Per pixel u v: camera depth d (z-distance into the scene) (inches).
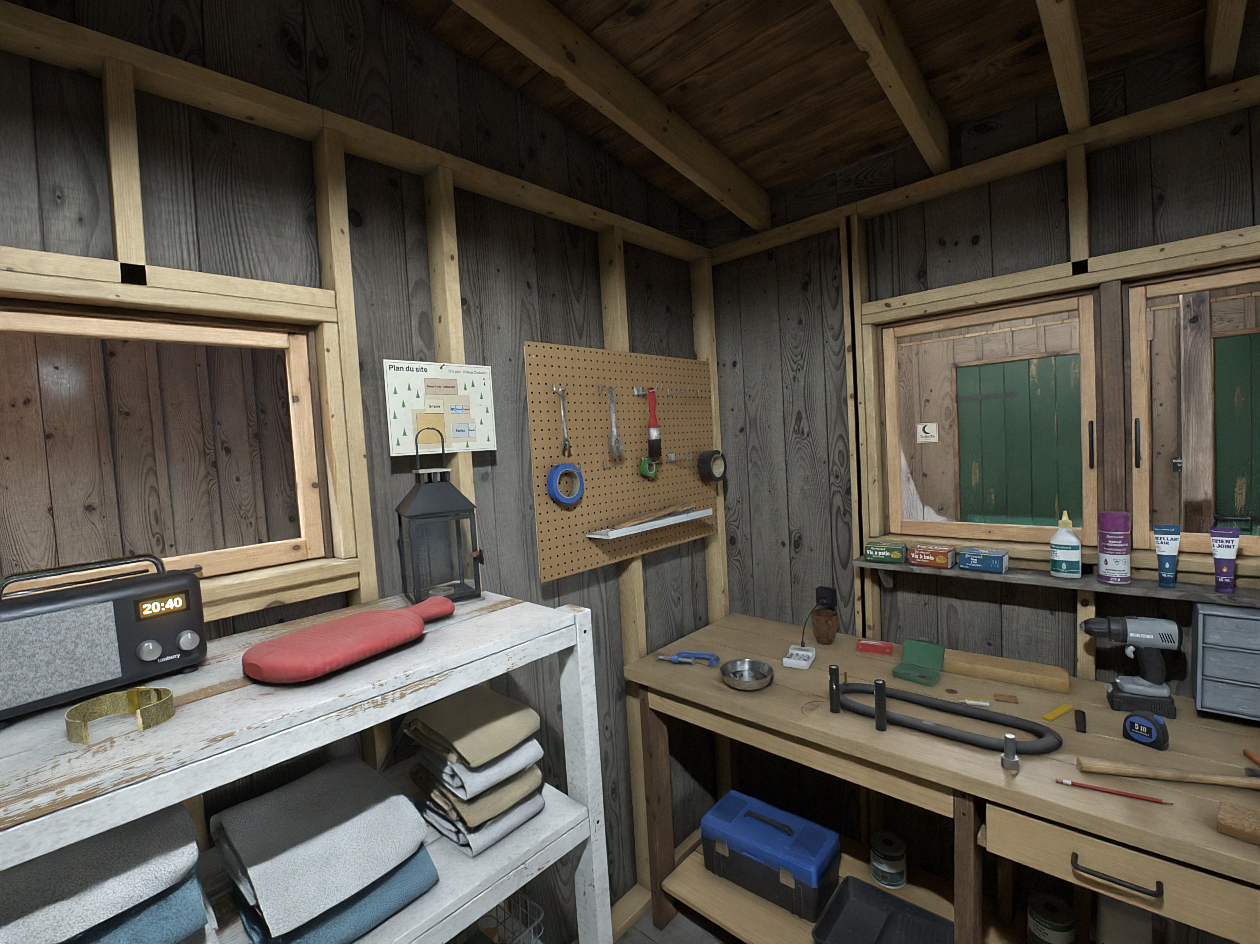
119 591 29.64
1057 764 43.38
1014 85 57.57
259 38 43.73
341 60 48.46
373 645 32.13
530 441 59.58
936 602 70.04
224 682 30.84
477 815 36.52
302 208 46.23
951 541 65.84
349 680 30.34
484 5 45.69
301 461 45.60
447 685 32.81
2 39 32.24
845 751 49.78
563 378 62.02
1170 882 35.25
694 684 62.67
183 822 26.41
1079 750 44.97
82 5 35.85
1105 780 40.91
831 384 77.18
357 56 49.48
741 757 84.07
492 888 34.86
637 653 72.65
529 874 37.00
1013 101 59.85
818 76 58.32
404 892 32.24
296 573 42.31
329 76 47.73
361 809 34.91
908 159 68.04
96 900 22.59
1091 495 57.98
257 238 43.81
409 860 33.57
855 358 71.55
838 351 76.13
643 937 69.20
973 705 53.73
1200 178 50.65
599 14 52.11
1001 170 59.49
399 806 35.03
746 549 88.76
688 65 57.85
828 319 76.71
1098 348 56.14
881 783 49.09
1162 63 51.62
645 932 69.92
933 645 61.44
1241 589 48.15
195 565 40.18
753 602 88.62
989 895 67.94
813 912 61.98
